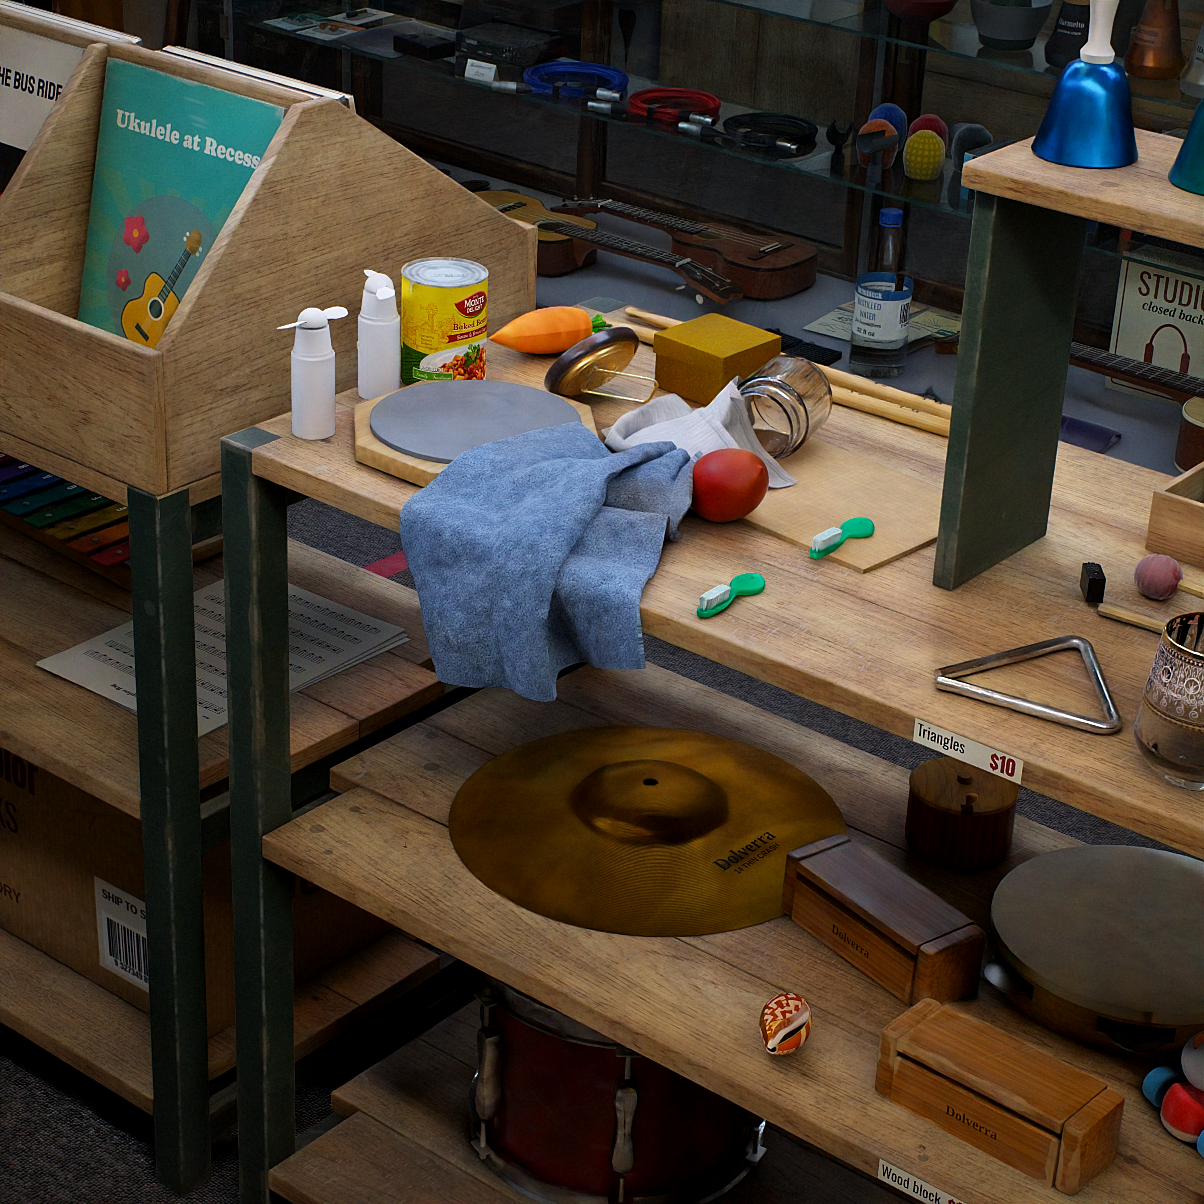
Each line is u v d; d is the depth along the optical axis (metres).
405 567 3.848
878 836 2.316
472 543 1.971
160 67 2.319
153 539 2.232
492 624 1.968
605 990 2.085
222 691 2.563
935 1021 1.967
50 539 2.840
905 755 3.403
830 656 1.824
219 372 2.223
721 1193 2.433
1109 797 1.670
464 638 1.983
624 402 2.237
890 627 1.869
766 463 2.096
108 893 2.624
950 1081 1.928
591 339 2.185
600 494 1.954
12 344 2.271
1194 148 1.733
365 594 2.777
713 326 2.271
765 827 2.286
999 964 2.105
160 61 2.316
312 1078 2.662
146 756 2.345
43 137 2.332
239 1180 2.474
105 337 2.187
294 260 2.252
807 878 2.165
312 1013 2.664
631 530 1.947
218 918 2.568
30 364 2.264
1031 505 1.985
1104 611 1.894
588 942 2.145
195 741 2.349
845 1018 2.065
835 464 2.123
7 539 2.863
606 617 1.899
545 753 2.402
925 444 2.181
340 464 2.091
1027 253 1.850
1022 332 1.883
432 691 2.607
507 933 2.152
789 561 1.962
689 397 2.247
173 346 2.170
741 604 1.892
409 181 2.337
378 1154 2.465
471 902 2.192
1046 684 1.799
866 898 2.113
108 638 2.654
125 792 2.389
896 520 2.028
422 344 2.214
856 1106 1.962
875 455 2.155
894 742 3.433
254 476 2.121
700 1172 2.414
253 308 2.231
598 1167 2.383
